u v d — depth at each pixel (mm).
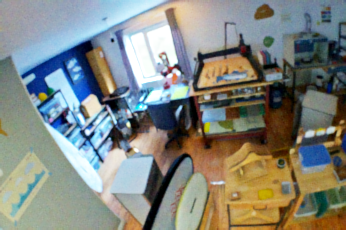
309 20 2077
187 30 3091
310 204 1133
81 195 1451
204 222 1413
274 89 2730
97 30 2781
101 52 3804
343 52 2122
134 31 3398
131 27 3364
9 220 688
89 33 2611
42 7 604
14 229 701
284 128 2427
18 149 915
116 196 1500
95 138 3449
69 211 1263
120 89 3942
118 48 3729
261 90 2040
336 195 1074
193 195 1572
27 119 1029
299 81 2736
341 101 2207
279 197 991
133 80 3918
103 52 3904
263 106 2256
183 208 1435
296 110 1700
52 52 2208
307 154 996
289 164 1242
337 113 2062
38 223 921
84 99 3569
